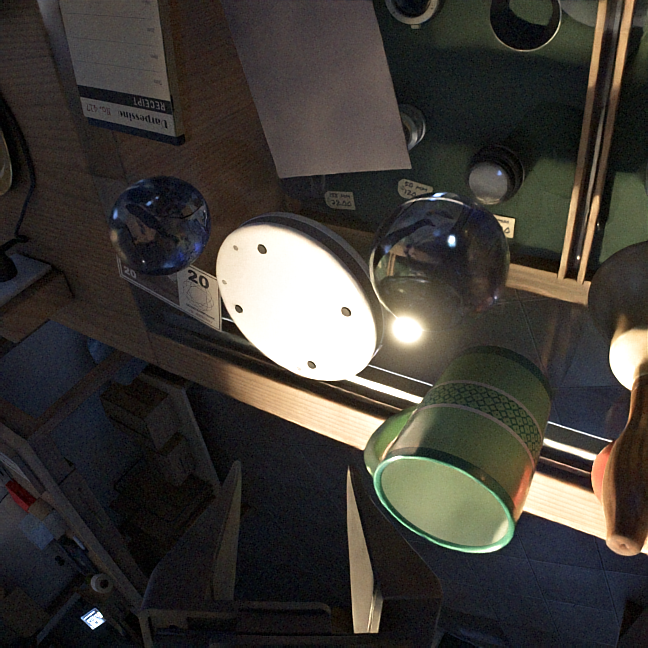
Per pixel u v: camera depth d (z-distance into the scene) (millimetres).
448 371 362
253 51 322
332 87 311
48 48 416
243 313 445
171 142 397
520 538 2034
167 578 171
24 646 2475
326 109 323
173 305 545
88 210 526
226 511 206
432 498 361
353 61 294
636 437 205
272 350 454
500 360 349
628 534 178
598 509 403
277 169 371
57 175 519
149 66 360
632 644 1610
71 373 2582
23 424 1794
